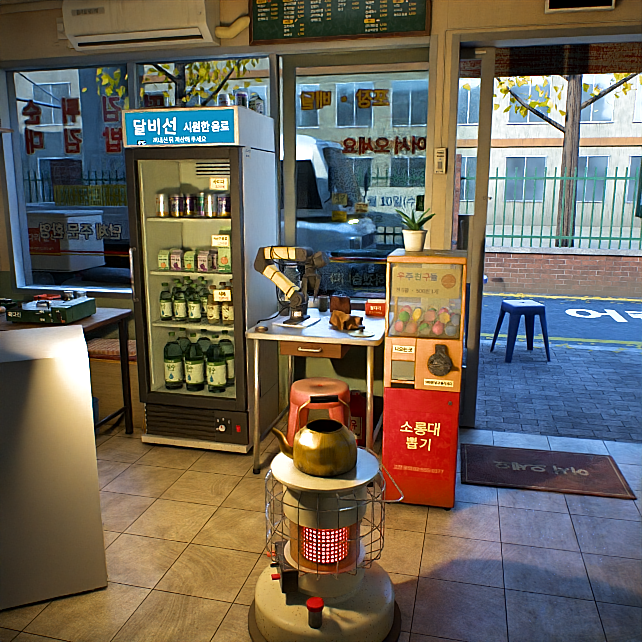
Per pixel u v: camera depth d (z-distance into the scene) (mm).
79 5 3292
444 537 2477
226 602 2082
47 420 1957
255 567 2278
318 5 3178
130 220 3068
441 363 2514
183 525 2564
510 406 3986
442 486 2652
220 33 3269
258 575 2230
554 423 3693
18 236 3976
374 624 1816
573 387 4371
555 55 4136
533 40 3024
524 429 3601
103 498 2786
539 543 2432
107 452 3277
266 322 3087
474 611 2037
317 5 3179
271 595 1912
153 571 2251
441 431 2603
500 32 3012
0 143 3802
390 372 2605
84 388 1983
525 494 2828
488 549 2393
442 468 2635
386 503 2748
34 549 2018
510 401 4081
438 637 1917
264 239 3285
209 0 3183
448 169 3201
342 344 2803
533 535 2489
